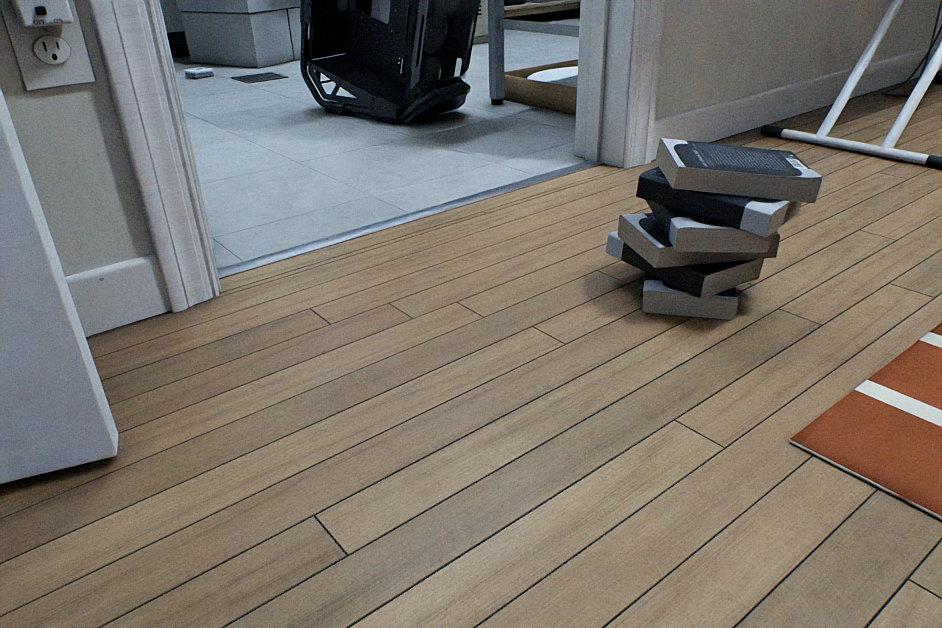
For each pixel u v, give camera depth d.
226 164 1.533
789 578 0.517
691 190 0.826
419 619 0.496
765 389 0.728
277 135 1.748
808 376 0.746
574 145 1.579
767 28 1.561
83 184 0.816
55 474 0.646
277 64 2.759
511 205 1.245
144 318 0.908
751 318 0.860
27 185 0.536
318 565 0.542
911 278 0.942
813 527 0.560
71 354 0.591
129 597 0.521
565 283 0.963
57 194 0.803
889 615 0.487
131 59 0.790
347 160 1.531
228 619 0.501
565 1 3.737
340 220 1.206
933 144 1.495
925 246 1.032
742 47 1.527
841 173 1.343
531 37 3.224
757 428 0.672
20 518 0.597
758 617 0.489
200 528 0.580
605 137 1.424
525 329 0.855
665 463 0.632
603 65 1.361
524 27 1.808
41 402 0.599
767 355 0.785
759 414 0.691
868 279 0.943
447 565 0.538
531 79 1.993
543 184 1.342
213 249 1.109
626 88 1.344
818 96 1.792
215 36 2.729
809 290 0.922
